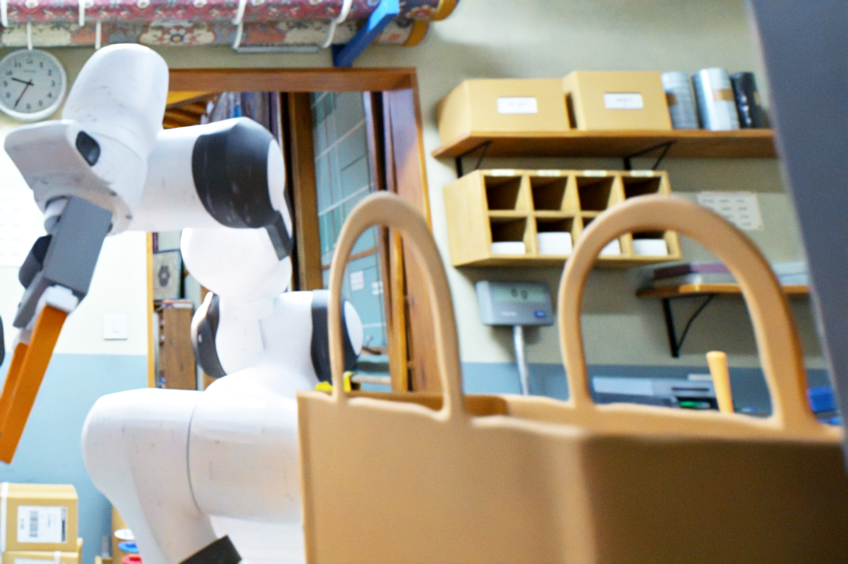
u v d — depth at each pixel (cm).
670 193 234.8
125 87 60.3
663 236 235.9
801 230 17.2
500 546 24.0
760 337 27.6
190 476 62.4
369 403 34.0
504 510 23.8
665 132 236.6
